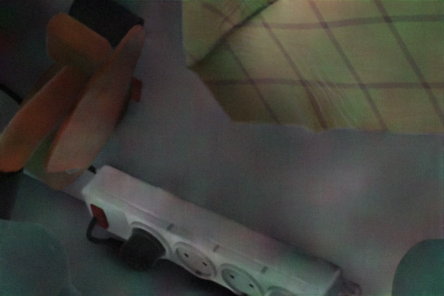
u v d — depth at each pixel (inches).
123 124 41.66
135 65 36.64
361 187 35.37
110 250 47.13
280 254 40.64
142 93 39.13
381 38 29.52
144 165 43.13
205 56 34.96
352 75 31.39
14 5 39.88
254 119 36.00
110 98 36.34
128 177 44.24
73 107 33.94
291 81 33.23
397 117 31.55
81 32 34.23
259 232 41.46
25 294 3.67
